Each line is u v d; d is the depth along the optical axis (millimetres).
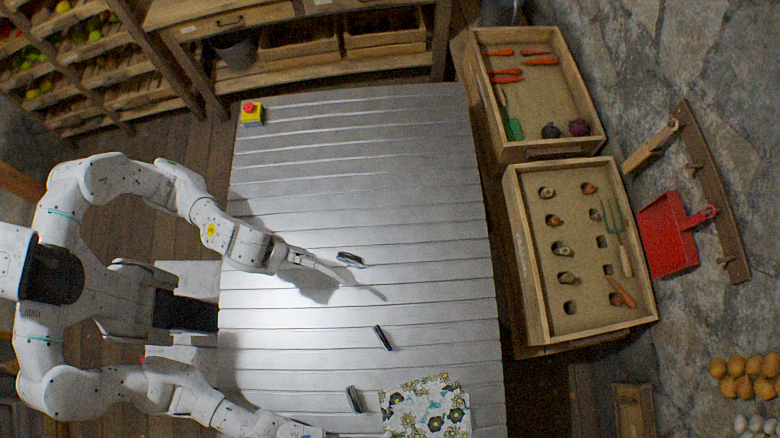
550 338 1043
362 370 993
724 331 766
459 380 956
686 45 800
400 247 1096
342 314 1039
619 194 1201
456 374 963
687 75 827
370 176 1180
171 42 1534
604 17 1163
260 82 1966
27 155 1878
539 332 1087
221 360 1008
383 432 920
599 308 1103
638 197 1161
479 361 970
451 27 1814
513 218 1263
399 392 944
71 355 1724
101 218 2015
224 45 1964
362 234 1116
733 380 650
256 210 1165
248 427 782
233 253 793
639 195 1154
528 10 1809
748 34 576
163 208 920
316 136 1245
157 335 917
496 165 1405
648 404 1063
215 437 1565
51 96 1683
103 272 716
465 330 1002
